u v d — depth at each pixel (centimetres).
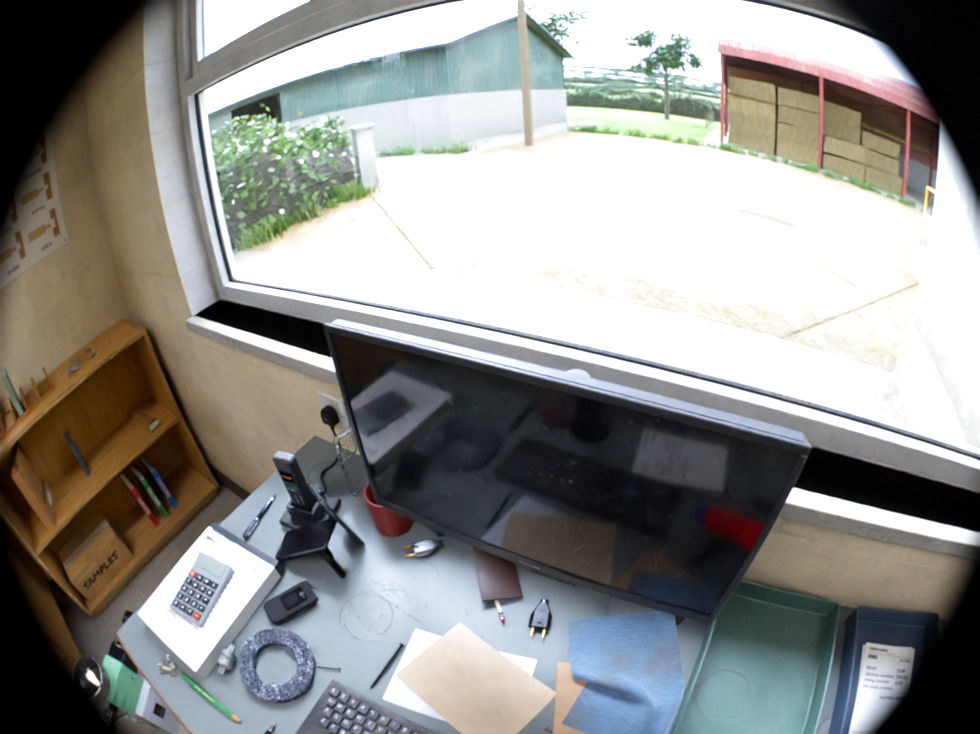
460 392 50.4
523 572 80.8
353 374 58.2
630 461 44.3
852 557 57.0
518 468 52.6
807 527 59.4
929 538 43.8
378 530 88.9
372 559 84.2
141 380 171.8
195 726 50.0
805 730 44.0
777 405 65.6
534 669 64.8
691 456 40.5
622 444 43.7
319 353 95.8
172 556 162.2
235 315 116.4
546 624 70.3
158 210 102.2
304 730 53.2
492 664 65.8
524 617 73.1
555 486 51.4
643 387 75.8
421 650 68.3
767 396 67.5
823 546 59.3
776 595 65.7
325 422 101.3
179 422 168.6
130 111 86.8
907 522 47.2
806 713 47.1
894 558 52.1
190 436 172.1
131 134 91.9
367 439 64.9
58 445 131.2
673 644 64.9
